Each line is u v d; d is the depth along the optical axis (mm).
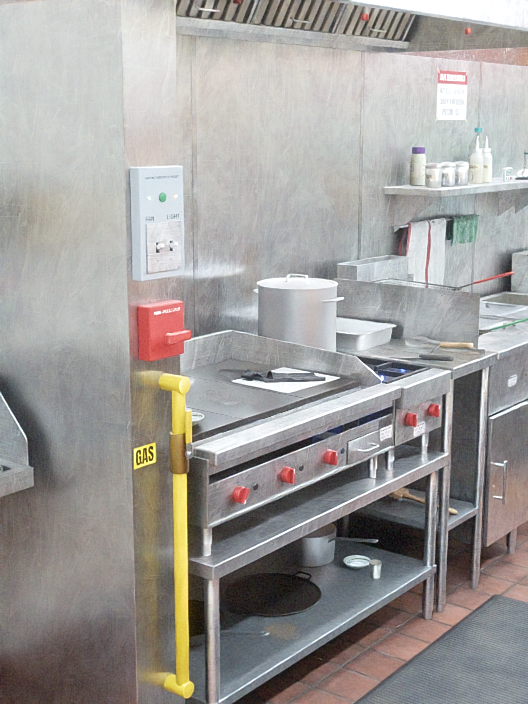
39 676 2993
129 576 2704
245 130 3910
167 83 2568
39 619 2953
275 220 4115
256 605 3534
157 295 2633
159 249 2567
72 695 2918
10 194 2749
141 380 2626
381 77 4565
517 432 4241
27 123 2669
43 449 2829
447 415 3795
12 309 2816
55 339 2732
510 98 5525
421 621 3880
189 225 3738
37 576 2929
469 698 3346
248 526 3106
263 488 2998
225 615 3468
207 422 3056
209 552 2897
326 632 3355
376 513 4045
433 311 4113
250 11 3659
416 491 4254
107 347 2622
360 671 3527
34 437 2843
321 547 3834
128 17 2444
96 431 2694
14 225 2758
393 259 4515
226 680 3065
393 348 4050
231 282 3955
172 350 2640
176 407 2660
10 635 3045
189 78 3646
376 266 4417
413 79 4767
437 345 4033
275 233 4125
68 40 2538
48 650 2951
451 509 4013
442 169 4714
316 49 4183
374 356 3924
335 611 3498
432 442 4222
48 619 2929
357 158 4499
